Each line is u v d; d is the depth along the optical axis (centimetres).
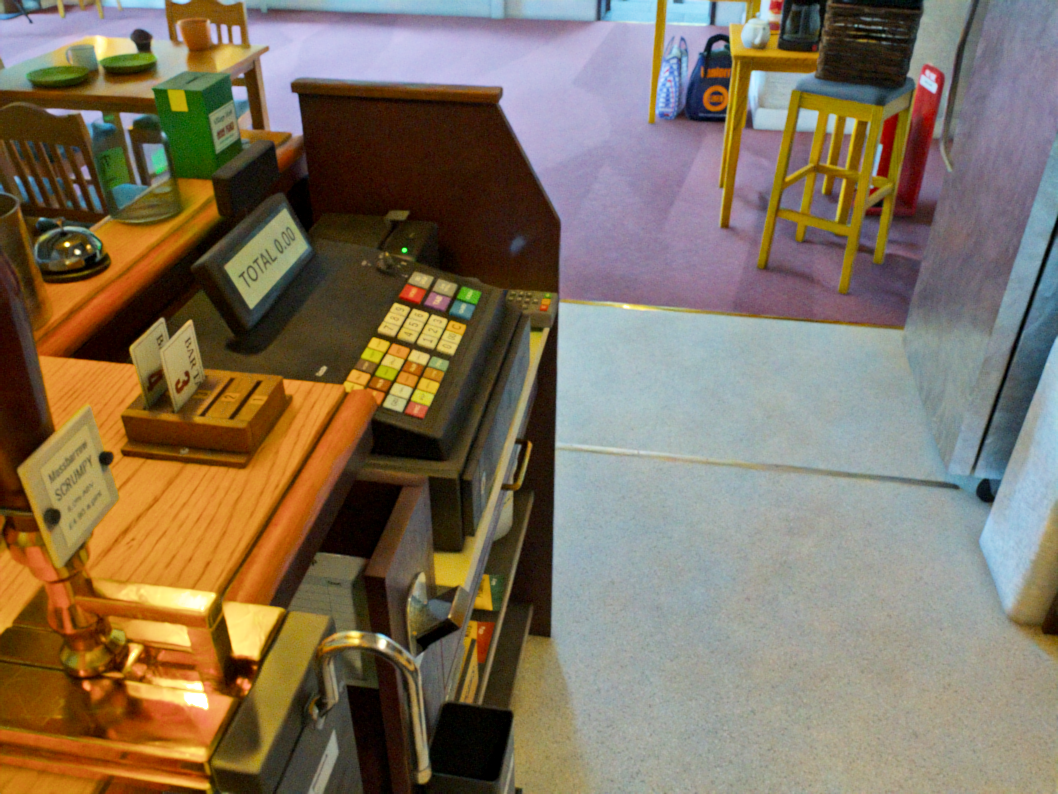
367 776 117.7
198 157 130.5
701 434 268.7
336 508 80.5
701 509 240.4
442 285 122.6
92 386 86.0
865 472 253.9
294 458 76.7
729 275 358.8
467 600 89.5
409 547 86.1
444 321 115.5
